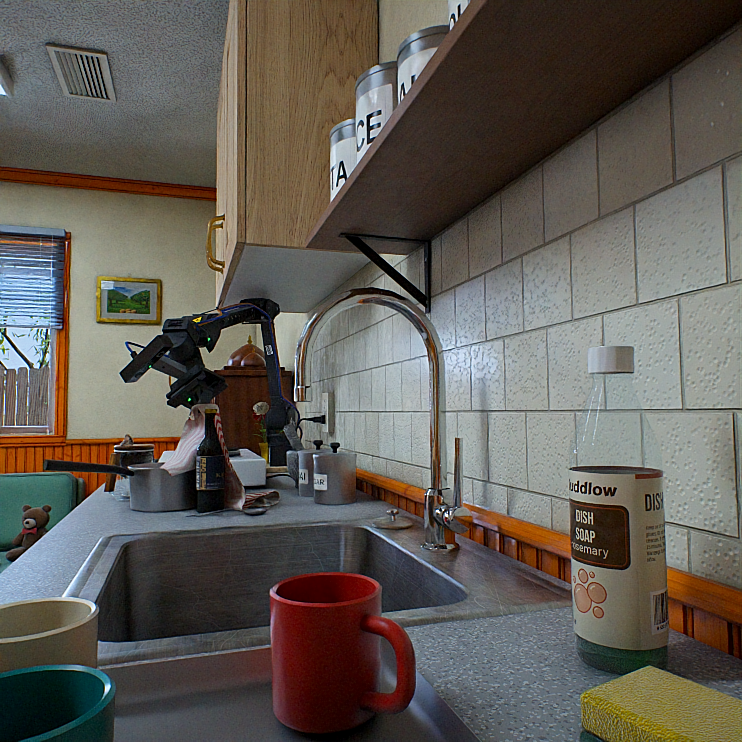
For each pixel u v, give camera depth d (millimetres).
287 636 354
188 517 1100
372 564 940
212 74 2363
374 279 1360
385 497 1278
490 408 839
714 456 484
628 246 580
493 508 828
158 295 3452
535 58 509
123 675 402
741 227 462
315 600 413
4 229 3195
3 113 2654
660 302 540
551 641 496
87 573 708
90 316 3352
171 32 2100
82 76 2367
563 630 520
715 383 484
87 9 1976
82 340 3333
